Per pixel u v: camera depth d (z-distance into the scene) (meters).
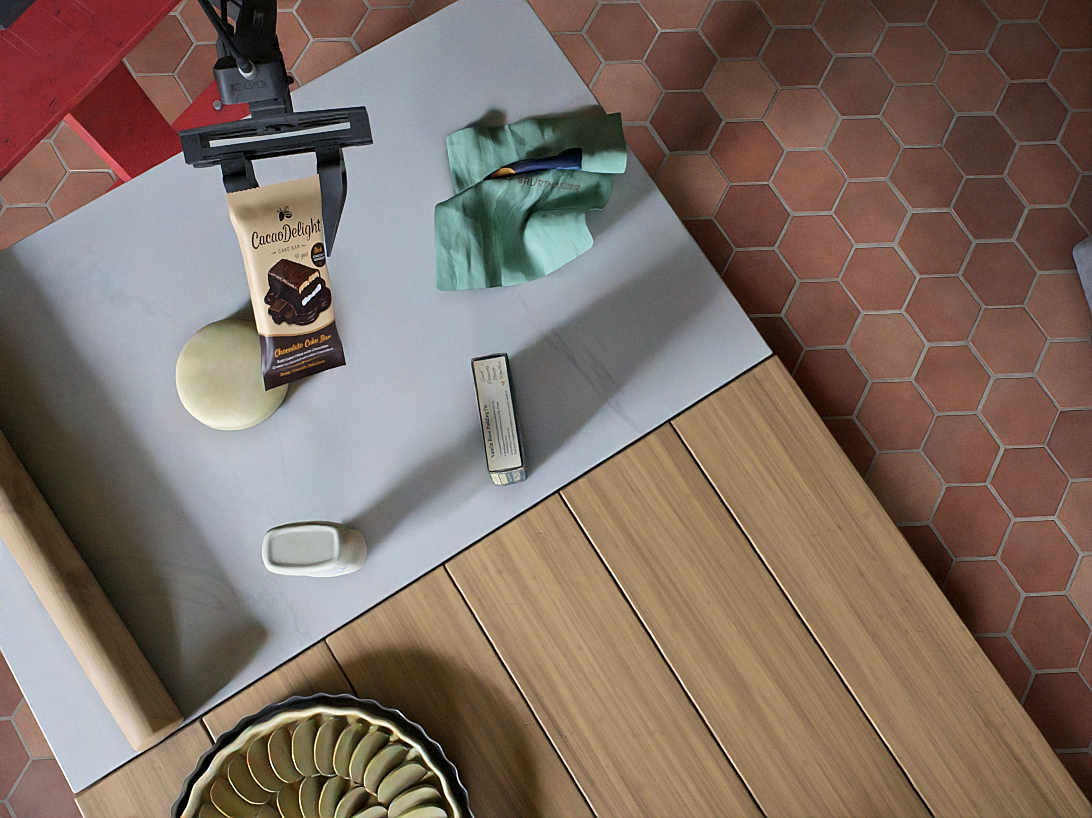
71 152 1.945
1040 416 1.872
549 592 0.903
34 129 0.985
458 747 0.873
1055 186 1.971
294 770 0.846
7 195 1.924
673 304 0.963
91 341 0.944
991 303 1.917
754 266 1.923
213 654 0.886
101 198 0.974
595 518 0.918
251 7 0.732
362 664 0.886
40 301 0.951
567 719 0.880
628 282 0.966
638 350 0.952
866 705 0.888
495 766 0.871
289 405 0.934
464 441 0.930
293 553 0.764
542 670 0.888
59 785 1.702
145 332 0.946
